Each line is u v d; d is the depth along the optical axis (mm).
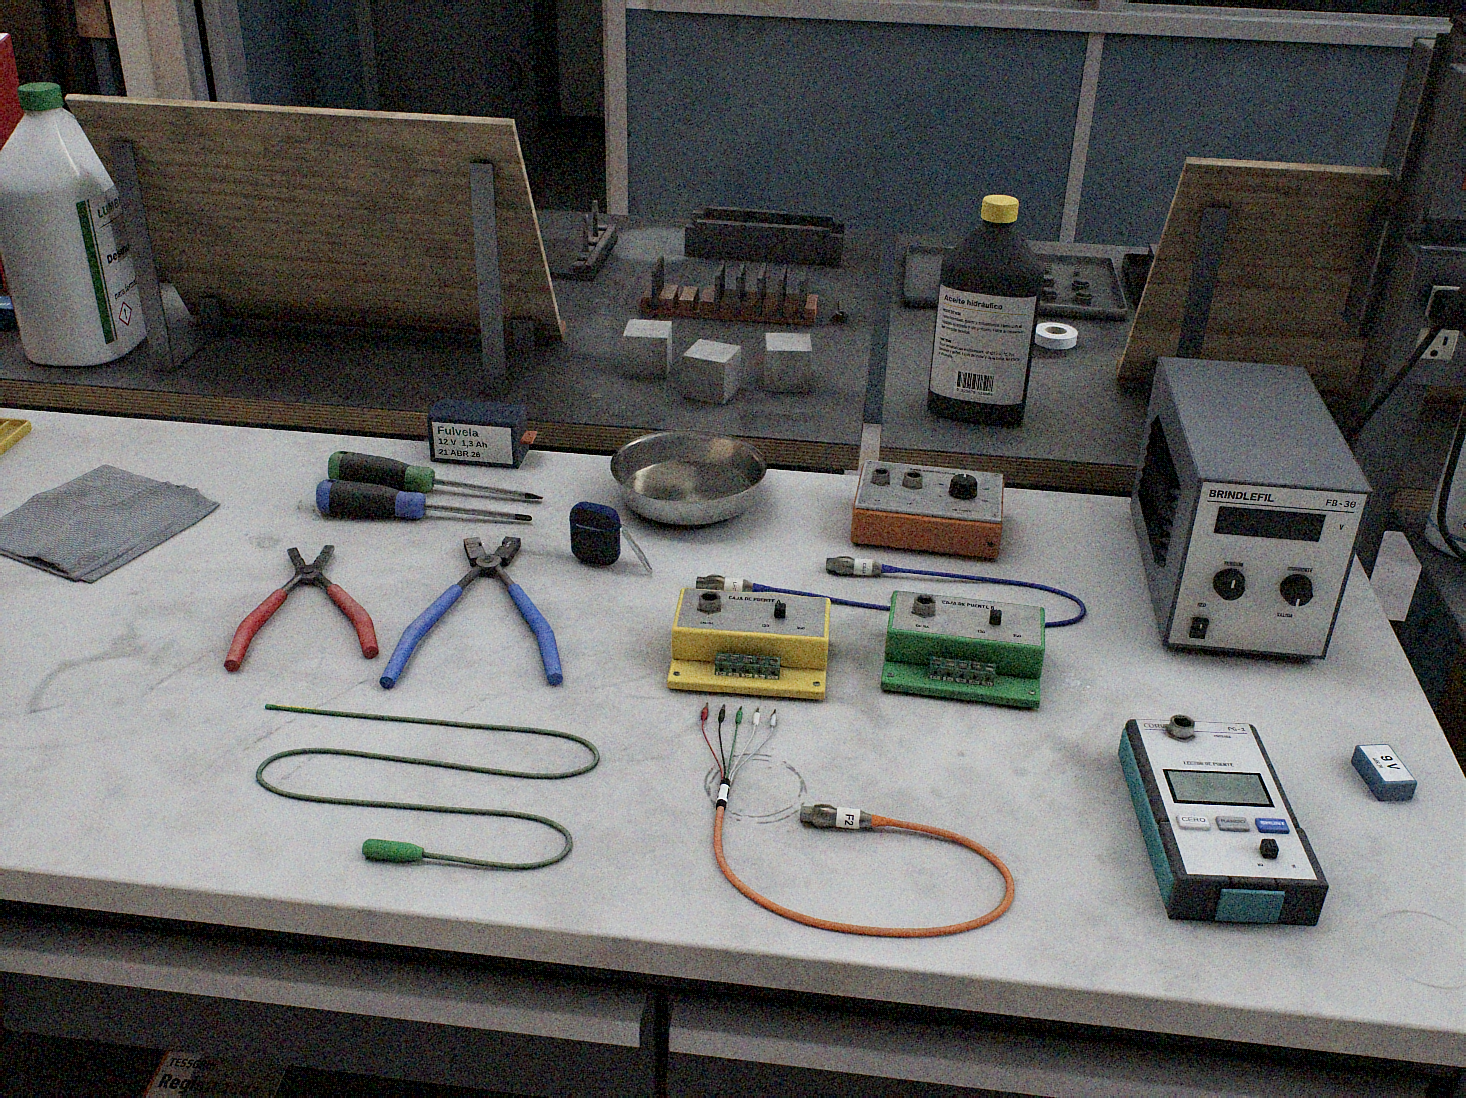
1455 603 1244
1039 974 883
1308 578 1131
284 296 1674
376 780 1025
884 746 1072
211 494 1380
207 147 1469
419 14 4250
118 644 1162
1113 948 903
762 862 962
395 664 1126
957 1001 893
